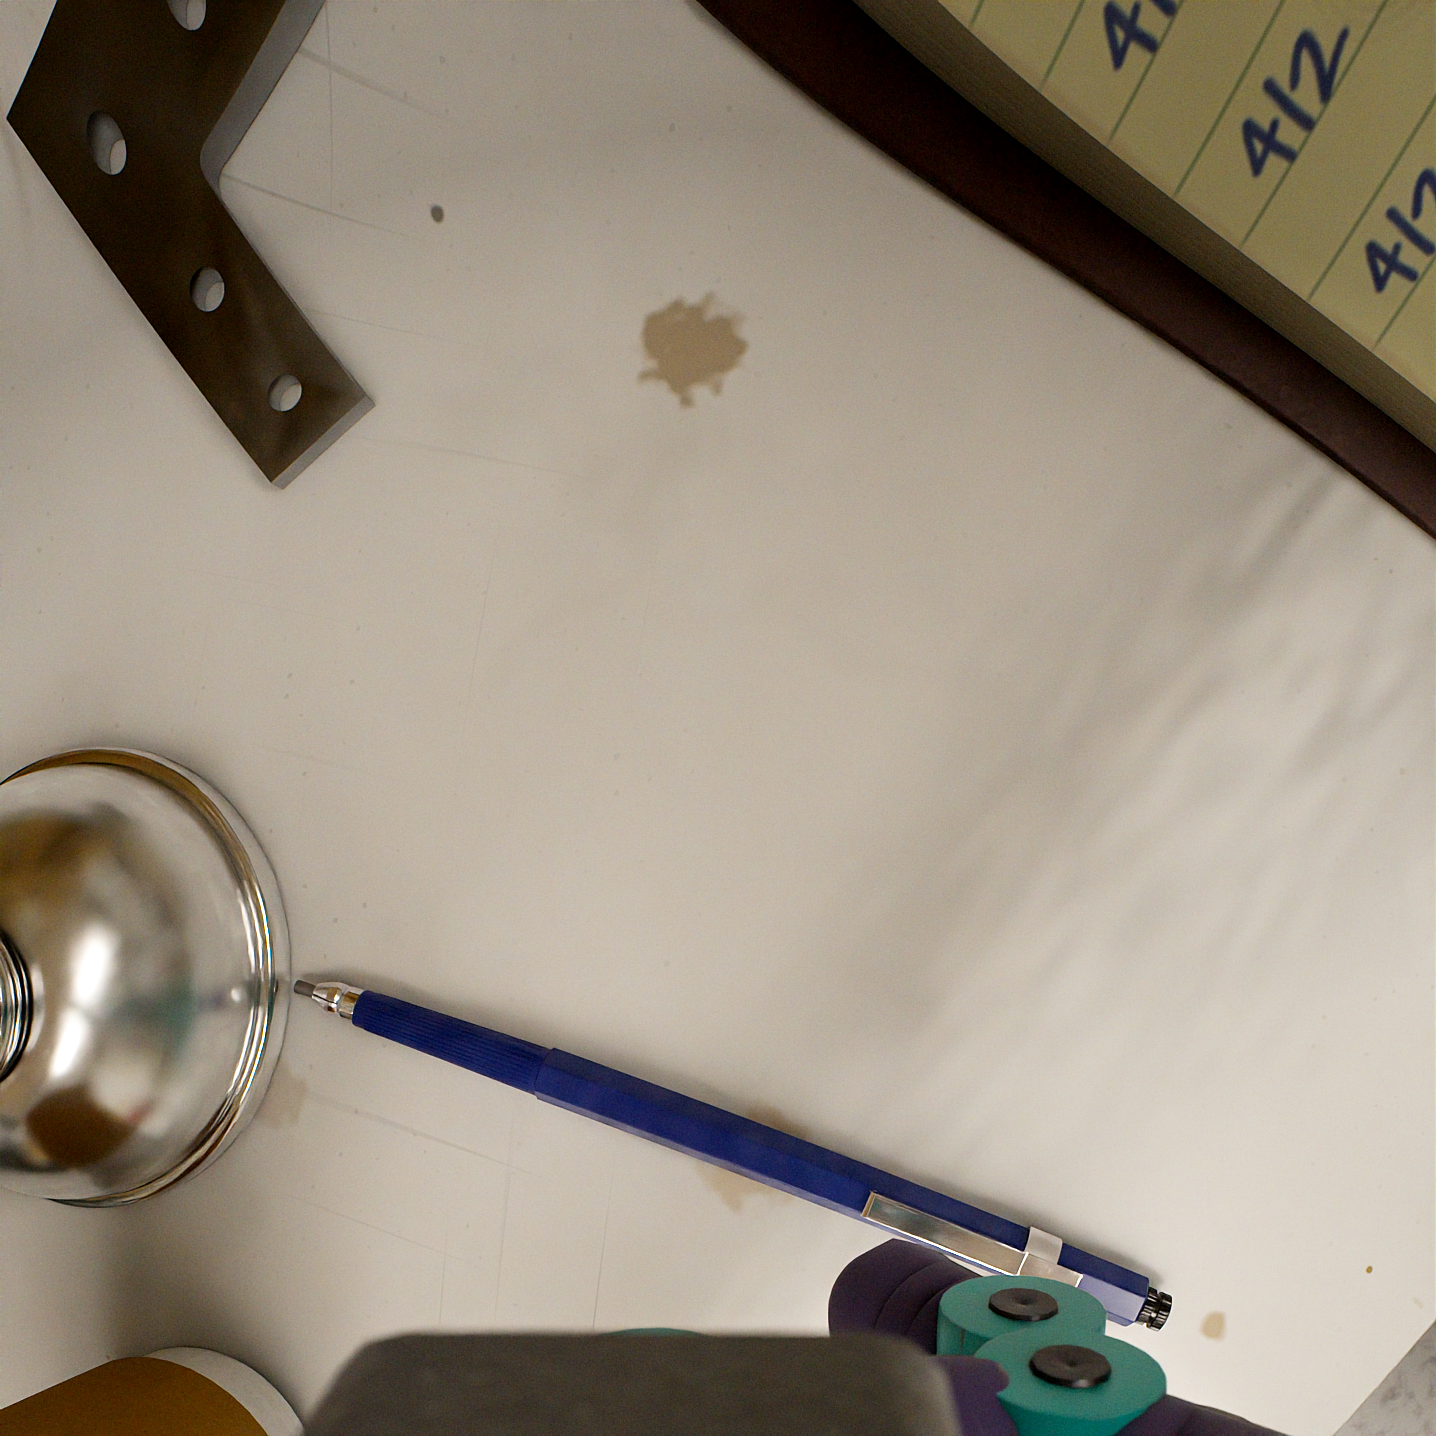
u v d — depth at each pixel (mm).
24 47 143
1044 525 150
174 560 163
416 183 141
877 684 161
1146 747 160
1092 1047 175
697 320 145
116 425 157
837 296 142
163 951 162
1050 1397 84
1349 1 117
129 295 150
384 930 181
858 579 156
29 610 168
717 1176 188
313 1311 204
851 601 158
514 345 148
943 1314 117
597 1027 183
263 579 164
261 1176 197
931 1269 126
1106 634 155
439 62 137
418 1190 194
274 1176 196
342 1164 194
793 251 140
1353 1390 187
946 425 147
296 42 138
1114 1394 84
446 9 135
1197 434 143
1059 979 172
